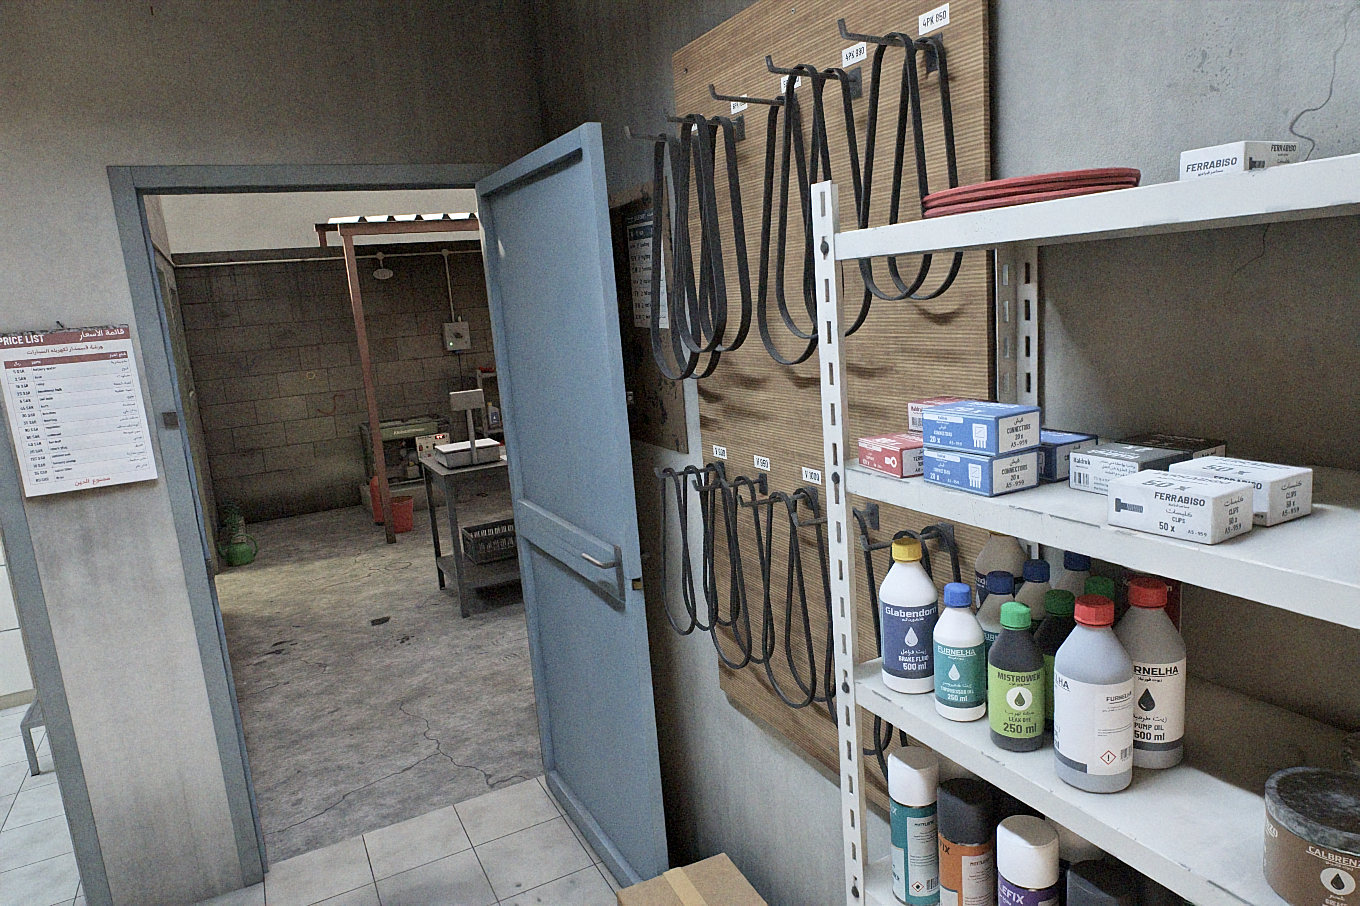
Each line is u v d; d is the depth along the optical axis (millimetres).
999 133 1212
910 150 1324
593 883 2571
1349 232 857
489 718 3650
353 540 6725
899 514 1478
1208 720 962
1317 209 869
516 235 2532
